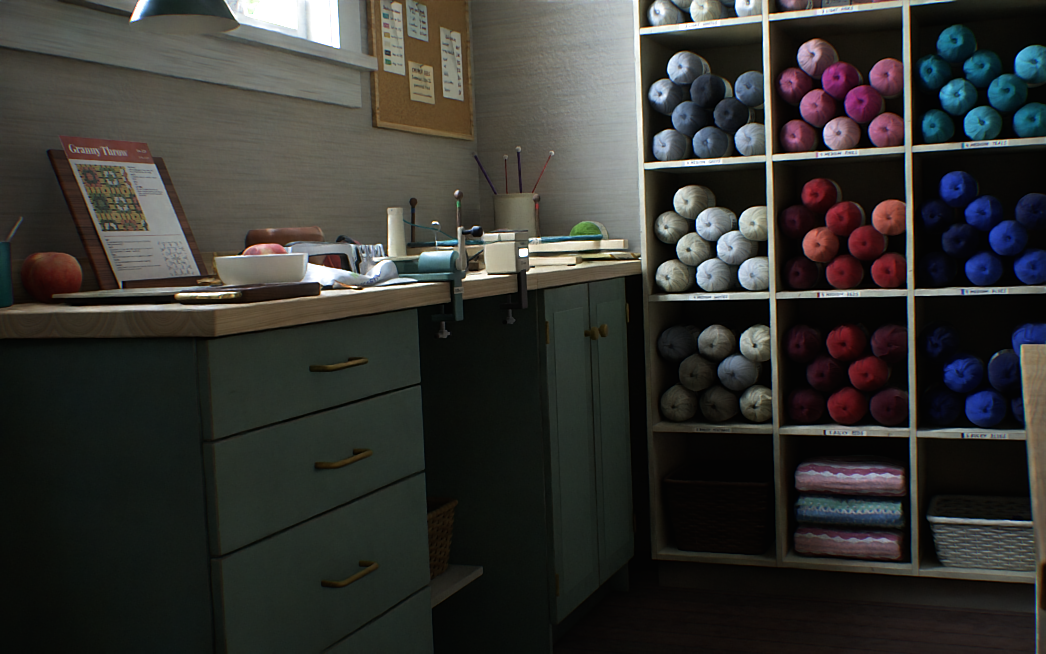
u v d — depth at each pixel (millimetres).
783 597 3112
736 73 3383
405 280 2027
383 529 1934
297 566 1700
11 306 1821
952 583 2973
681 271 3172
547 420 2634
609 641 2831
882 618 2914
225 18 1919
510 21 3656
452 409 2717
